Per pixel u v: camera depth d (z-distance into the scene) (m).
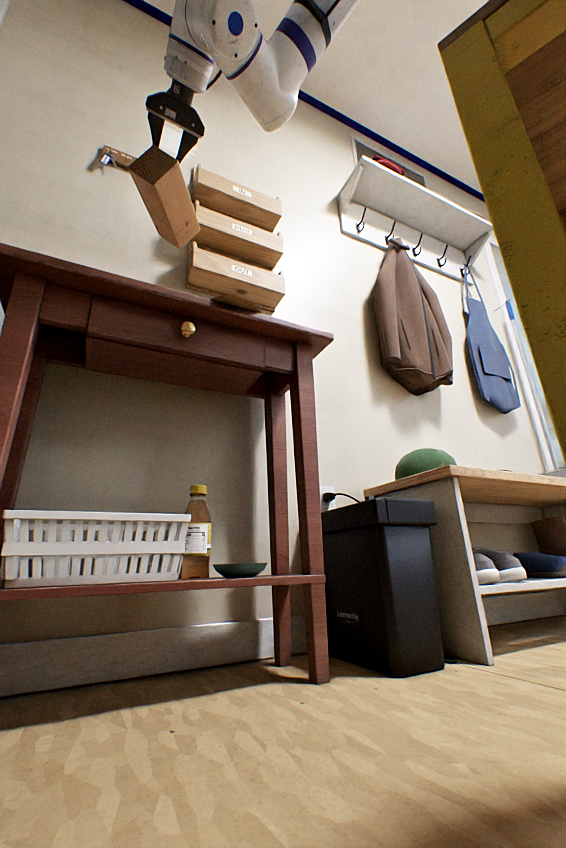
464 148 2.168
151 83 1.475
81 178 1.192
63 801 0.388
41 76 1.254
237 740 0.511
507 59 0.361
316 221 1.646
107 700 0.689
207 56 0.799
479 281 2.114
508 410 1.705
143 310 0.837
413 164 2.230
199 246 1.297
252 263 1.380
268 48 0.754
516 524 1.567
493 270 2.200
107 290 0.793
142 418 1.027
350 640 0.892
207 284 1.229
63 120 1.235
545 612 1.451
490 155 0.319
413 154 2.190
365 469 1.310
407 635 0.792
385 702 0.632
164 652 0.859
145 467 0.988
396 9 1.613
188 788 0.403
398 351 1.432
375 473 1.324
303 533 0.846
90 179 1.206
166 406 1.068
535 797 0.368
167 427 1.049
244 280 1.223
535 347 0.260
